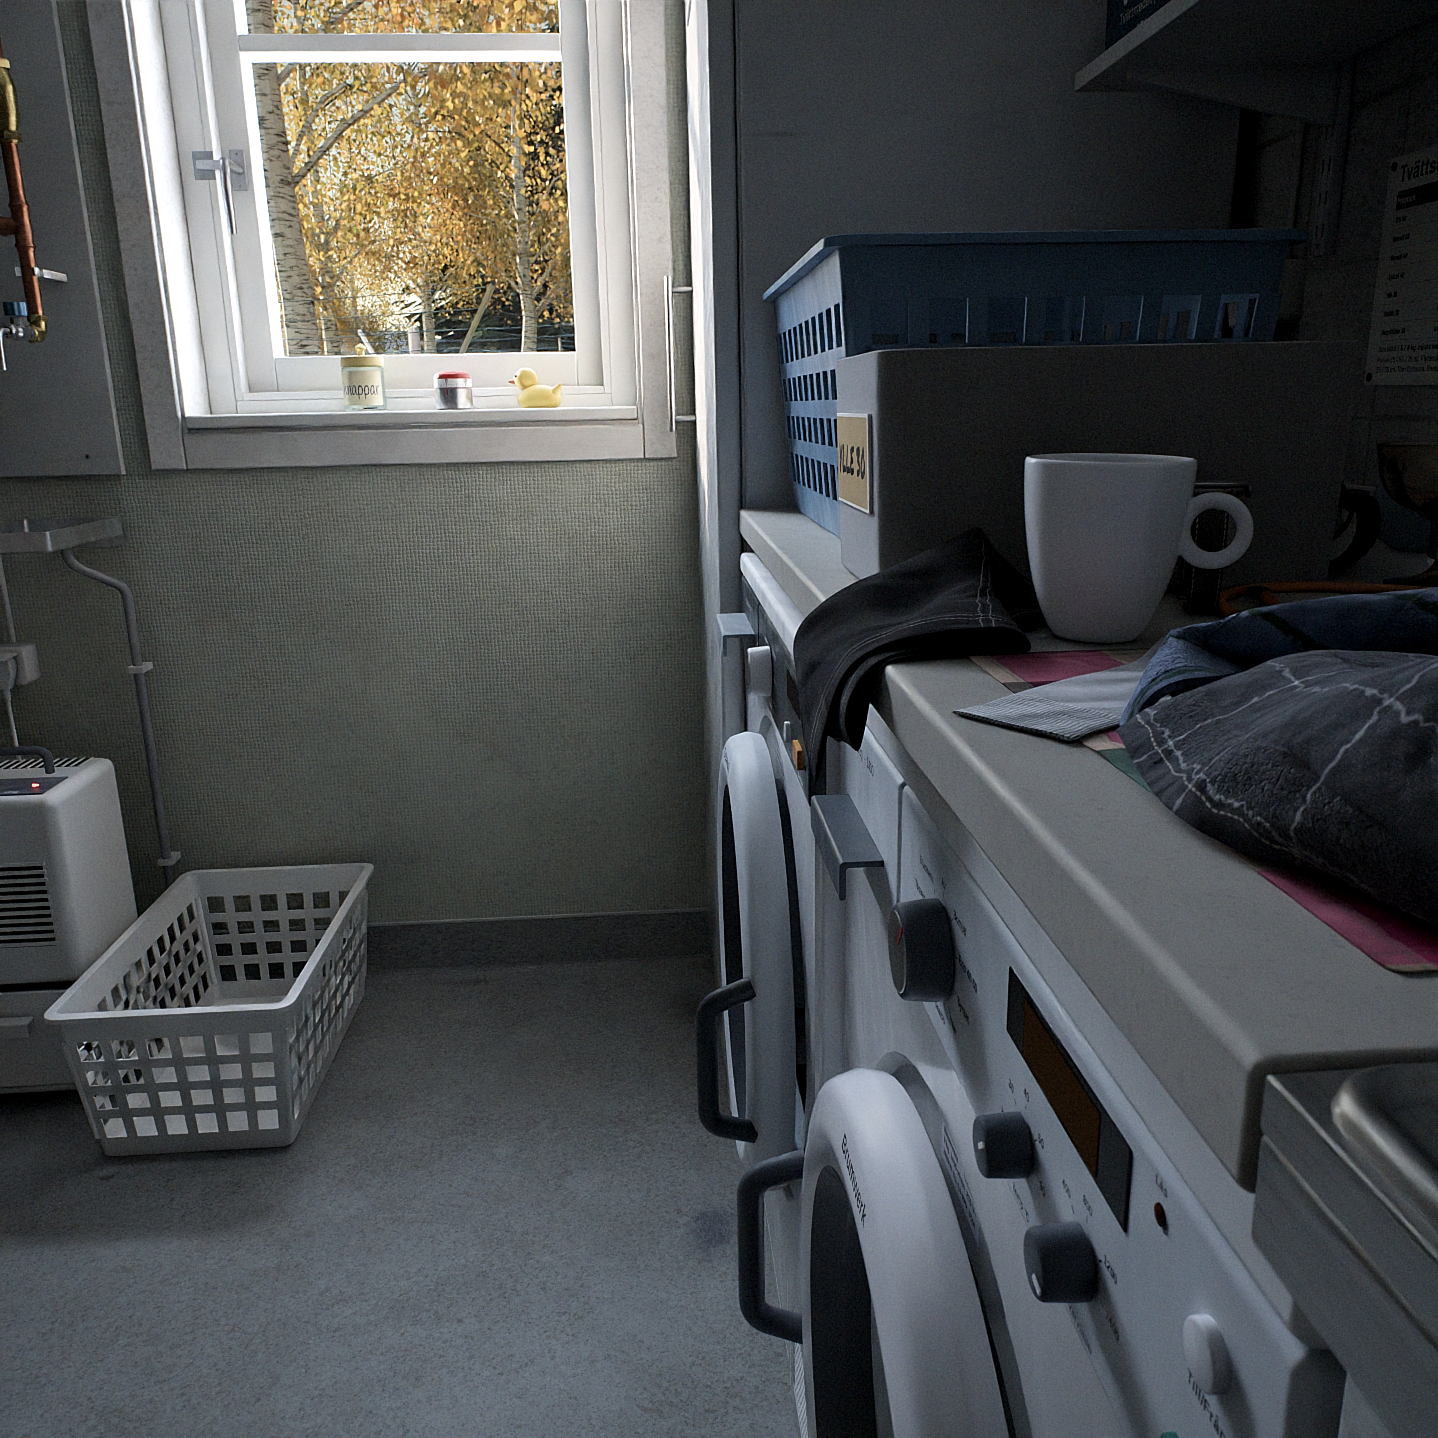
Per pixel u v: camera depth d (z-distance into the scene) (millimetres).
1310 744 293
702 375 1641
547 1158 1635
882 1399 820
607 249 1992
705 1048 977
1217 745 342
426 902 2153
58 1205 1558
